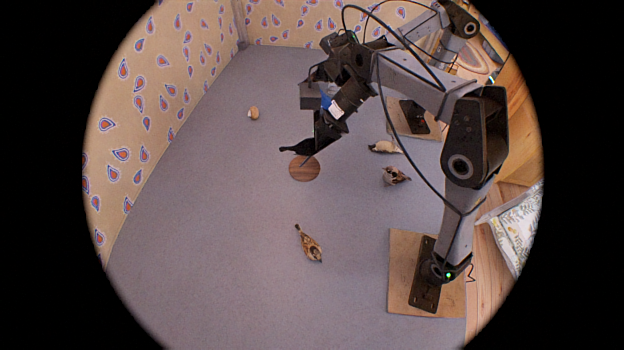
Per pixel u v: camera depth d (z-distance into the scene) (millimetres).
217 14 828
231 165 676
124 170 548
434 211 594
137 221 565
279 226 569
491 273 1256
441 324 435
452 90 225
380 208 600
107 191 494
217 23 847
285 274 504
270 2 909
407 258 514
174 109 718
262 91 882
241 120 787
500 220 1150
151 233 548
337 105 451
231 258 522
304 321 448
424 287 467
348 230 565
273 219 580
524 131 1331
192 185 634
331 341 426
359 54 368
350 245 543
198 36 751
